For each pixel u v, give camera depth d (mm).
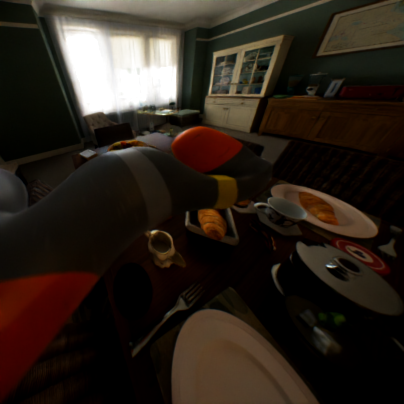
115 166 156
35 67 1864
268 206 458
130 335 287
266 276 352
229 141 237
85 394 278
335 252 272
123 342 280
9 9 1567
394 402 210
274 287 333
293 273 290
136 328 294
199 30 2866
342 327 217
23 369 68
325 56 1858
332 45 1795
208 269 375
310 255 271
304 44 1984
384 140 1462
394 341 198
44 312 74
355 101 1522
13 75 1791
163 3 2041
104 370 338
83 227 102
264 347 253
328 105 1692
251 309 305
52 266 83
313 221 453
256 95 2382
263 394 220
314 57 1935
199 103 3746
